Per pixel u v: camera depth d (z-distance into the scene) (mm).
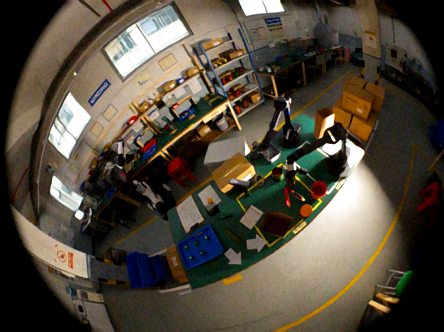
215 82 2484
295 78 2585
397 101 1079
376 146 1155
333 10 1560
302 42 2537
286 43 2466
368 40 593
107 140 1966
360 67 2368
